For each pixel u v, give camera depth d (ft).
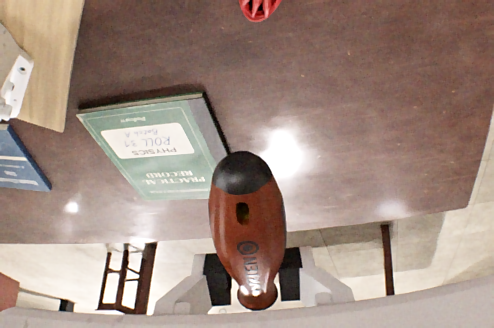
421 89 1.693
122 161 2.251
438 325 0.337
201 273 0.509
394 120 1.885
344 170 2.273
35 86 1.754
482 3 1.269
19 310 0.404
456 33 1.410
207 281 0.511
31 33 1.480
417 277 13.141
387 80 1.670
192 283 0.489
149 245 11.467
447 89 1.674
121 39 1.566
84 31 1.528
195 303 0.491
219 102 1.863
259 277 0.476
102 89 1.821
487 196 8.217
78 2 1.360
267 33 1.516
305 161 2.220
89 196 2.745
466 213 8.937
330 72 1.662
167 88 1.801
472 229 9.722
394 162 2.179
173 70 1.706
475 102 1.721
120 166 2.297
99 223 3.133
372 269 12.347
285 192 2.514
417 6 1.337
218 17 1.464
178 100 1.804
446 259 11.634
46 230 3.414
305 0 1.375
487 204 8.535
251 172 0.406
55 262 14.255
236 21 1.476
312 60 1.615
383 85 1.697
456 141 1.981
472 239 10.298
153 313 0.437
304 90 1.764
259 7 1.416
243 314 0.396
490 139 6.499
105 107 1.904
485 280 0.380
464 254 11.299
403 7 1.350
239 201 0.407
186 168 2.269
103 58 1.656
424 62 1.560
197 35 1.541
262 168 0.414
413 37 1.460
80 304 20.919
